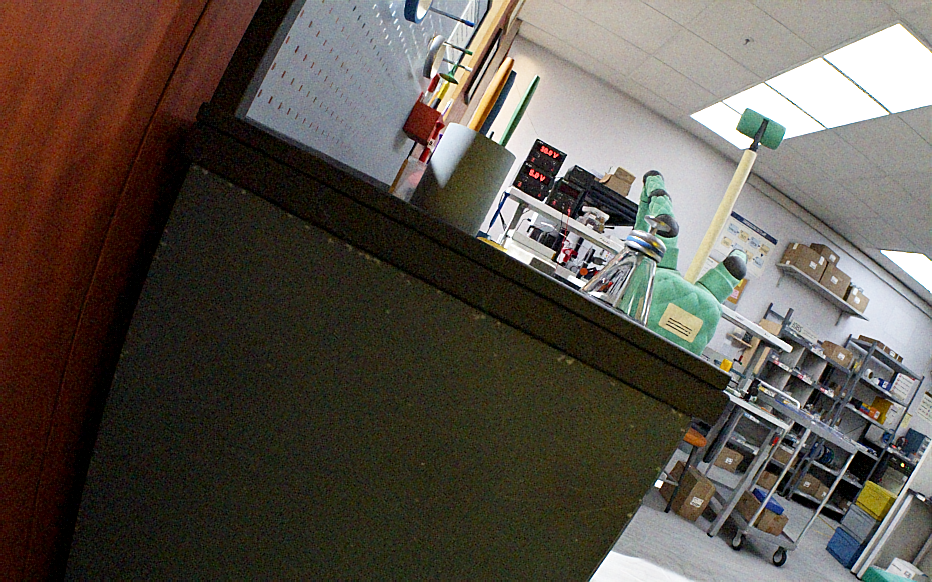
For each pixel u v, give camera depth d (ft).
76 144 0.946
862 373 14.323
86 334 1.293
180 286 1.258
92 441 1.553
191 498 1.334
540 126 14.591
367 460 1.325
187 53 1.168
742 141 13.032
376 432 1.316
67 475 1.450
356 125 2.369
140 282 1.485
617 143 14.689
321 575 1.370
